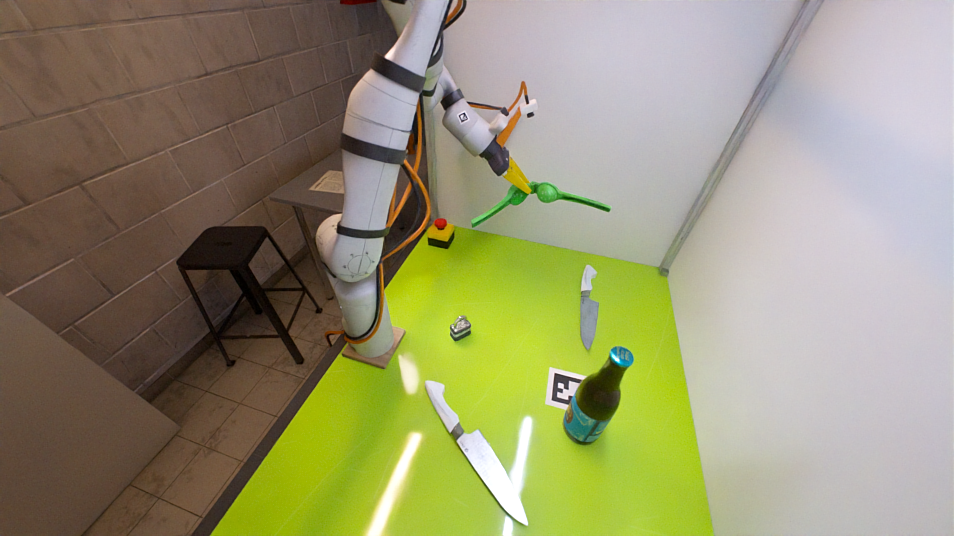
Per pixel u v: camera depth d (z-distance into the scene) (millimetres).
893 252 368
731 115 740
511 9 735
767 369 514
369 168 481
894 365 341
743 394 555
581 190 953
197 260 1352
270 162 1933
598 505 573
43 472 1065
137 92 1285
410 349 792
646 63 726
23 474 1021
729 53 676
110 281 1329
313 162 2258
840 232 441
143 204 1379
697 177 841
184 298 1630
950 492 278
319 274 1934
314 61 2073
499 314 880
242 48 1629
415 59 427
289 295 2100
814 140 527
